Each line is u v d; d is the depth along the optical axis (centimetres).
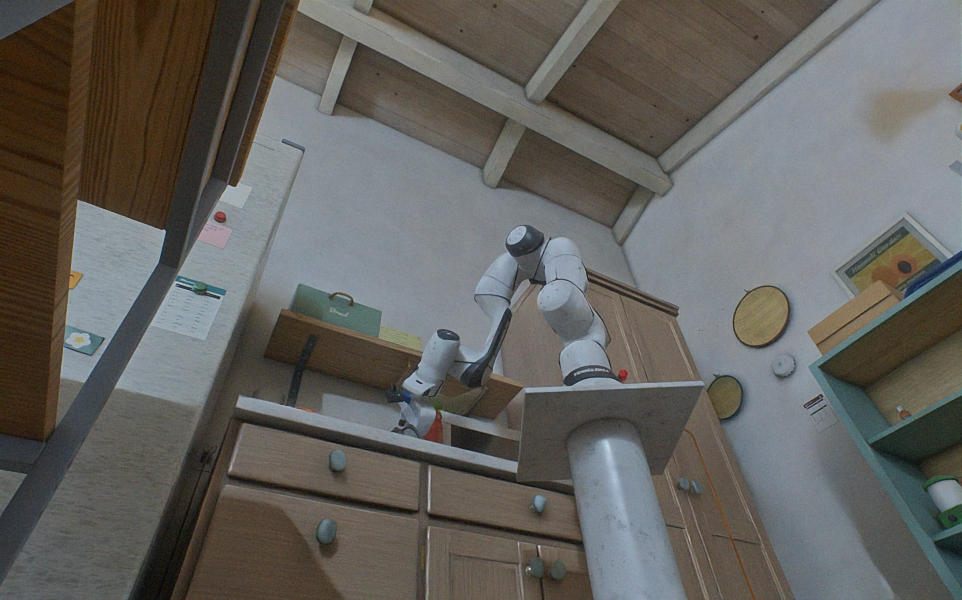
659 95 372.2
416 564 114.9
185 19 56.2
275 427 121.9
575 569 133.7
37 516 45.6
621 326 246.7
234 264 125.0
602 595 86.6
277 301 224.1
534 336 246.4
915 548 197.7
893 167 251.5
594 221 440.3
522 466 117.6
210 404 129.9
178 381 99.8
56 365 43.6
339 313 203.7
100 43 57.4
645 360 236.8
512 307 277.3
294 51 341.6
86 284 103.5
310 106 341.6
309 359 204.7
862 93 279.3
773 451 259.5
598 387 100.0
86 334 96.9
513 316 273.4
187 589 93.7
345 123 348.9
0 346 40.2
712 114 376.9
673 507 182.6
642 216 421.7
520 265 161.3
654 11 322.9
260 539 102.9
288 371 204.2
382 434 130.1
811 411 248.8
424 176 353.2
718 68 350.9
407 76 361.7
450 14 335.4
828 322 222.0
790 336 271.4
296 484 113.7
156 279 66.1
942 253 219.2
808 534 232.5
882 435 190.4
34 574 72.4
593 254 399.0
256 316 213.8
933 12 259.5
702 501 193.4
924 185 236.4
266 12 67.7
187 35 57.3
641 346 243.1
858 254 251.4
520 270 161.8
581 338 132.5
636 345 242.5
